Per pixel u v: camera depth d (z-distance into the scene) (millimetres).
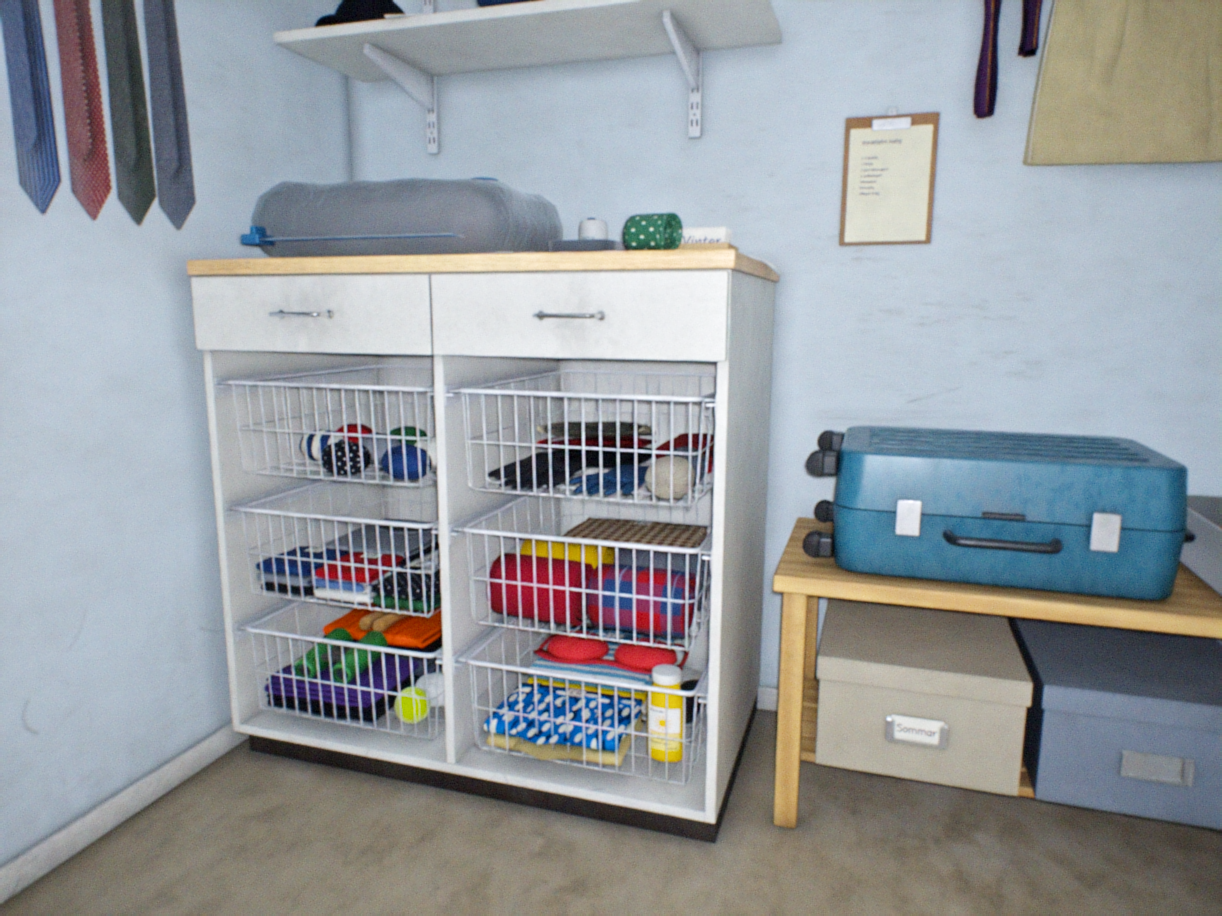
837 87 1604
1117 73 1401
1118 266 1509
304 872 1306
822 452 1360
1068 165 1507
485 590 1556
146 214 1306
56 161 1140
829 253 1658
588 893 1262
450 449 1396
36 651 1275
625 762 1439
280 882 1283
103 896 1251
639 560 1488
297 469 1738
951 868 1321
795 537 1574
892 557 1322
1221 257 1458
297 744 1626
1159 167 1465
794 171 1653
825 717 1384
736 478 1344
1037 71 1498
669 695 1412
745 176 1684
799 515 1763
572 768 1466
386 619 1739
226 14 1563
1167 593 1222
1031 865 1329
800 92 1626
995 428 1617
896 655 1371
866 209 1619
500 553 1611
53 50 1246
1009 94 1517
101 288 1346
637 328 1224
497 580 1399
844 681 1360
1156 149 1421
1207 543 1300
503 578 1394
